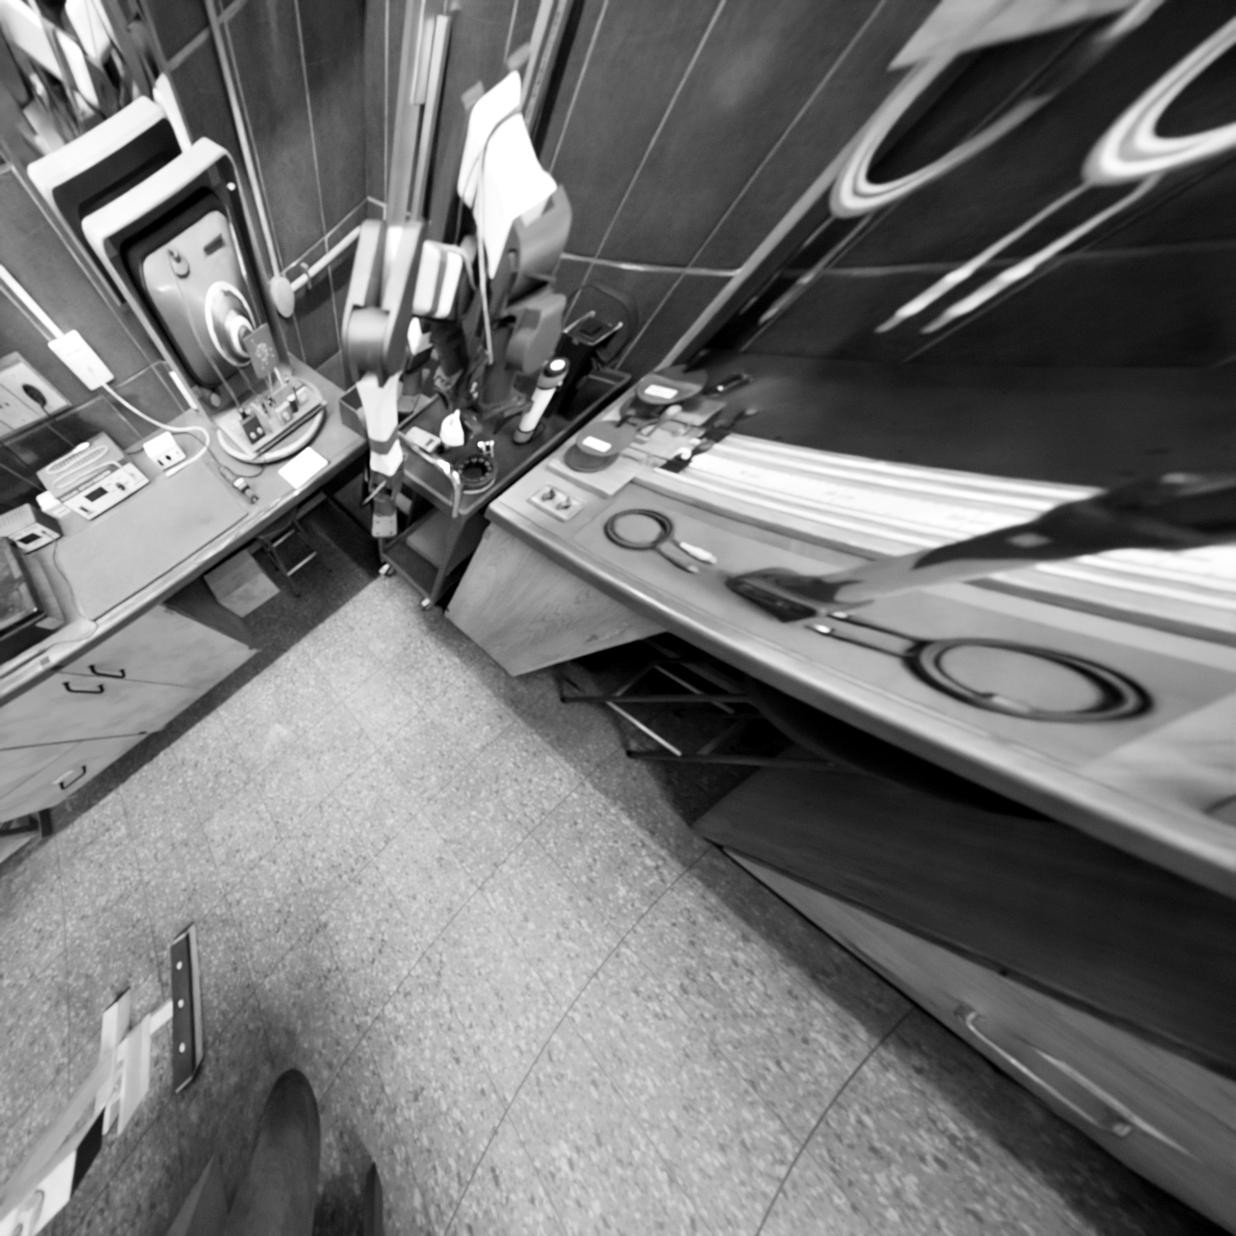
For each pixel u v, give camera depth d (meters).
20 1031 1.197
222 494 0.901
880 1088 0.900
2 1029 1.210
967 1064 0.905
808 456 0.561
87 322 0.868
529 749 1.189
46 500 0.957
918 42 0.413
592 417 0.866
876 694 0.454
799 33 0.562
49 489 0.889
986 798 0.597
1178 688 0.436
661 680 1.208
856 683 0.460
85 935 1.249
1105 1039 0.643
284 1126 0.921
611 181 0.698
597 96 0.678
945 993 0.791
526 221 0.464
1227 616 0.443
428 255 0.433
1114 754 0.423
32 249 0.779
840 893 0.797
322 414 0.927
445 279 0.488
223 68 0.791
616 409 0.677
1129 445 0.525
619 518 0.597
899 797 0.879
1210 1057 0.590
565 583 0.677
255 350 0.706
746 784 1.065
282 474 0.887
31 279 0.797
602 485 0.616
